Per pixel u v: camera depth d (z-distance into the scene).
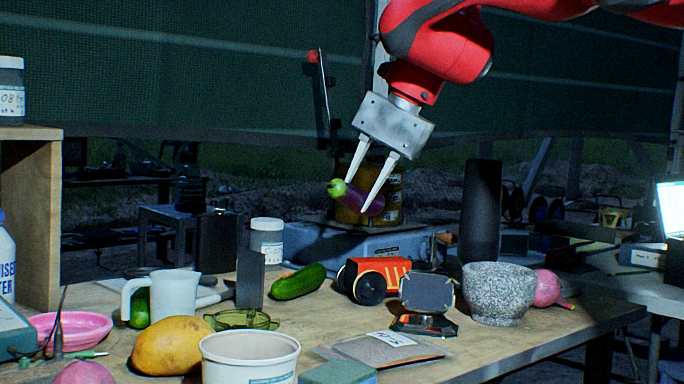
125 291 1.217
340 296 1.548
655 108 3.673
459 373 1.153
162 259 5.488
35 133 1.263
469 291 1.406
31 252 1.351
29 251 1.355
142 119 1.699
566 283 1.717
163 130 1.737
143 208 4.554
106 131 1.645
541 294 1.518
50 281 1.319
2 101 1.262
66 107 1.566
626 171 15.607
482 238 1.596
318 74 2.069
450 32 1.182
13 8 1.460
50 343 1.136
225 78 1.837
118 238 4.901
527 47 2.774
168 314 1.227
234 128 1.877
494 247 1.608
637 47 3.426
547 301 1.524
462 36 1.190
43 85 1.521
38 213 1.329
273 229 1.717
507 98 2.737
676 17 0.872
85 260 5.397
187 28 1.731
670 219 2.652
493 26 2.603
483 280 1.381
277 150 15.155
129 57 1.642
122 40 1.625
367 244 1.654
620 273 2.213
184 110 1.763
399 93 1.318
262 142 1.957
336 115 2.143
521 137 2.857
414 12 1.147
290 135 2.033
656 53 3.596
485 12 2.559
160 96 1.706
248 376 0.903
